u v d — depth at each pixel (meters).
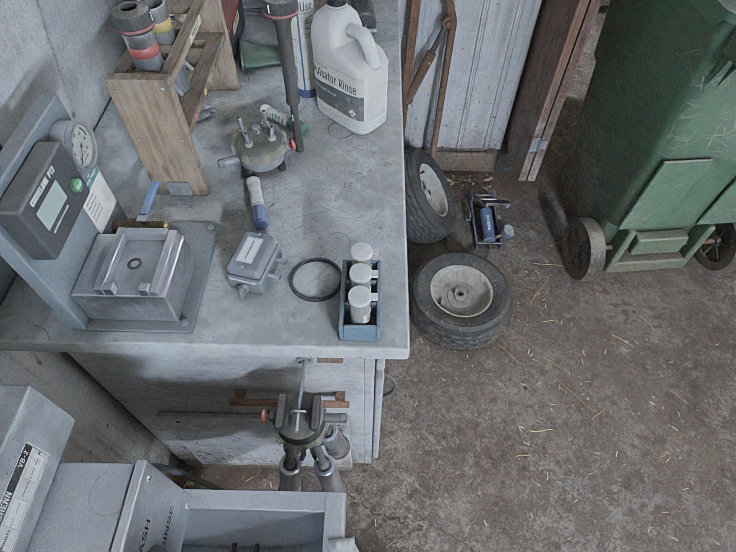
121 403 1.126
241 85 1.136
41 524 0.487
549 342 1.832
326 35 0.918
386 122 1.060
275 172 0.969
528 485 1.540
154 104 0.770
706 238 1.869
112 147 1.009
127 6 0.721
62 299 0.695
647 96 1.497
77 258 0.729
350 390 1.038
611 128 1.750
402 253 0.852
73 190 0.659
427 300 1.758
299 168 0.976
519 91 2.024
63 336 0.755
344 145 1.016
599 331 1.860
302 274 0.826
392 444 1.612
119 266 0.740
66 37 0.953
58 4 0.927
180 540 0.619
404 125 2.049
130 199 0.924
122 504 0.498
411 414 1.670
